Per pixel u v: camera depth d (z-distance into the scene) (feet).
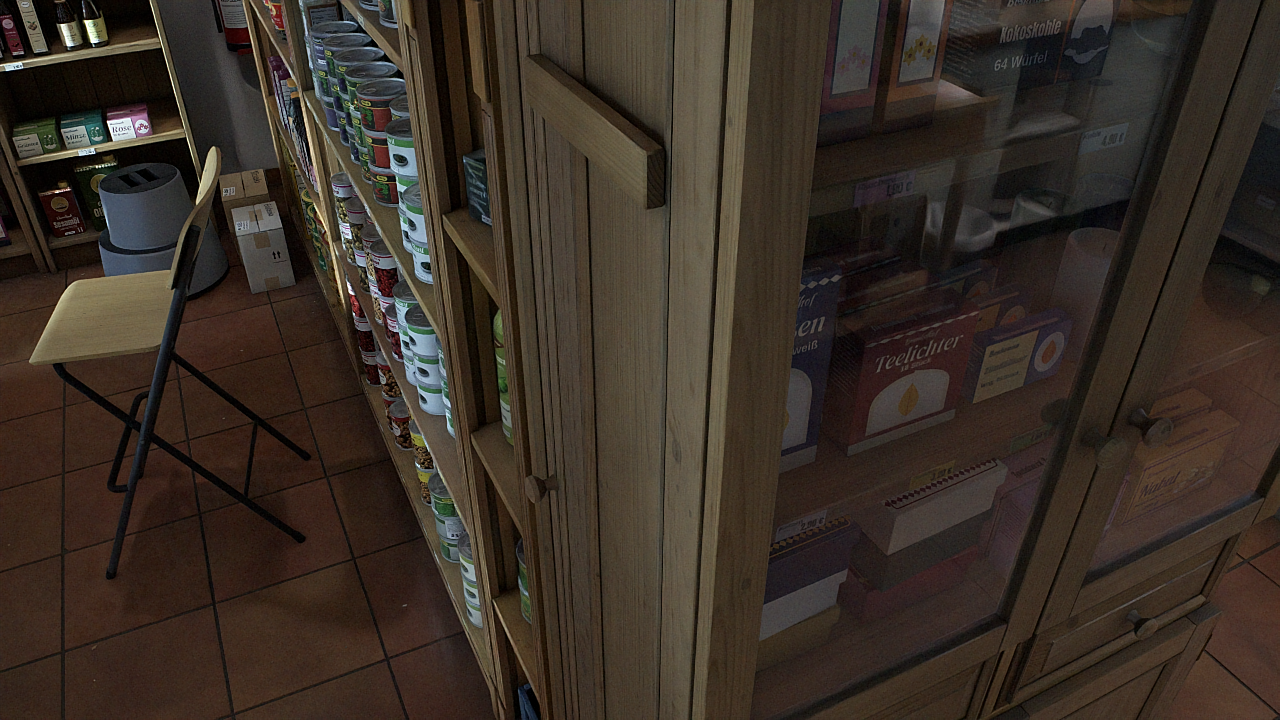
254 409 9.297
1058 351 2.962
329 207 8.349
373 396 9.099
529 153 2.825
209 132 12.780
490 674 6.540
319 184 8.222
